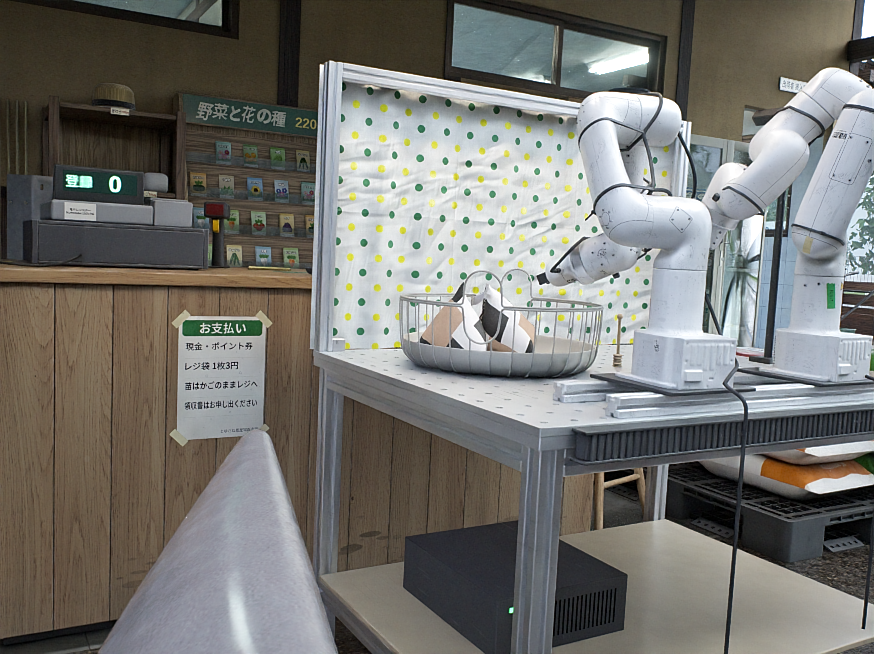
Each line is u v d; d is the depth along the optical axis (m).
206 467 2.006
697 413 1.219
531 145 1.984
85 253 1.989
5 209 3.749
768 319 1.915
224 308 1.986
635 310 2.218
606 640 1.513
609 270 1.460
